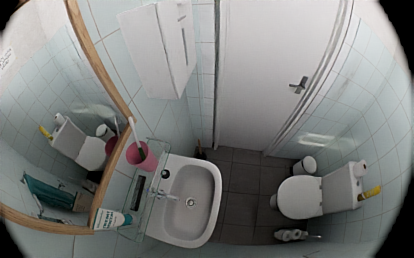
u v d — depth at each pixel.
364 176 0.390
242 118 1.075
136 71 0.357
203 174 0.667
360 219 0.255
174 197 0.445
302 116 0.816
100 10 0.158
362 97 0.435
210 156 1.502
